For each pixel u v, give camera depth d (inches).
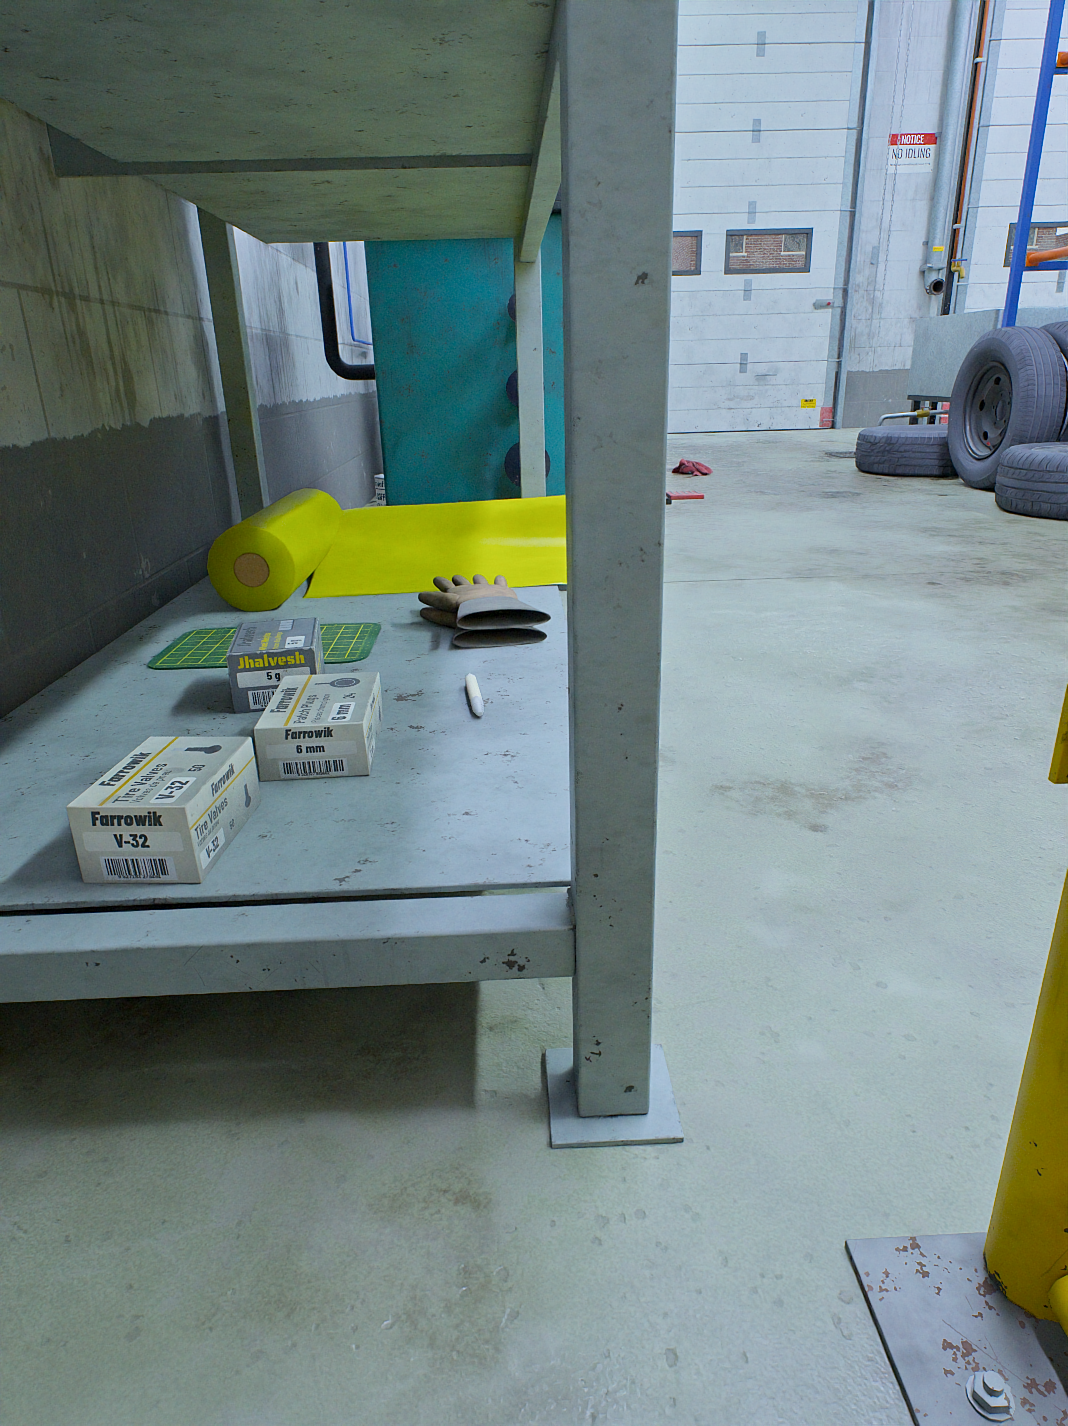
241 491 70.02
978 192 255.79
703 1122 24.23
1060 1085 17.07
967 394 142.90
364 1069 26.43
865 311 268.50
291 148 37.36
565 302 17.83
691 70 242.58
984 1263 20.03
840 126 248.64
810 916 33.14
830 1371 18.16
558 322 75.85
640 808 20.85
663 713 53.03
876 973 29.95
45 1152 23.88
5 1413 17.83
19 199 41.70
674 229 256.35
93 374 48.62
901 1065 26.00
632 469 18.05
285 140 36.08
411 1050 27.12
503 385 77.51
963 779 43.61
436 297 74.80
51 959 21.93
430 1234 21.30
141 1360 18.73
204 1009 29.14
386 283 74.28
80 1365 18.67
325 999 29.45
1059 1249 18.10
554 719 34.74
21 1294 20.16
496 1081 25.84
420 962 22.37
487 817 27.22
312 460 103.80
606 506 18.30
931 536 104.11
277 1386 18.17
